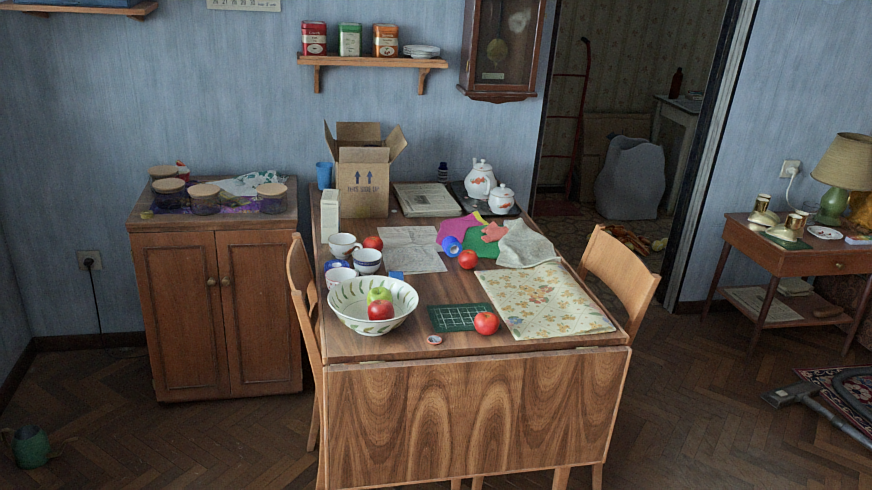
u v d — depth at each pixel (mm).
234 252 2171
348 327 1639
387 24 2321
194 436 2302
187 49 2279
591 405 1731
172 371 2335
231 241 2151
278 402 2495
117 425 2329
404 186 2523
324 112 2476
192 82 2332
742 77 2760
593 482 2138
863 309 2908
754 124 2879
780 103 2856
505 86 2428
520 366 1619
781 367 2919
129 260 2593
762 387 2774
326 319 1666
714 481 2260
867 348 3109
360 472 1676
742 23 2682
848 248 2710
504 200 2333
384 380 1554
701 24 4427
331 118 2492
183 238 2113
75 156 2370
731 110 2823
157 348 2280
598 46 4354
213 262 2173
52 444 2226
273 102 2421
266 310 2297
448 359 1582
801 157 3011
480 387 1624
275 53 2343
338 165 2171
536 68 2420
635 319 1836
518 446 1747
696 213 3044
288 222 2153
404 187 2513
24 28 2151
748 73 2757
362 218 2268
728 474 2295
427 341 1604
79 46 2208
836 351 3068
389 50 2301
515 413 1689
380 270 1927
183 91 2340
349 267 1932
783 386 2746
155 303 2199
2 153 2315
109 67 2256
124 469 2145
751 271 3271
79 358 2665
